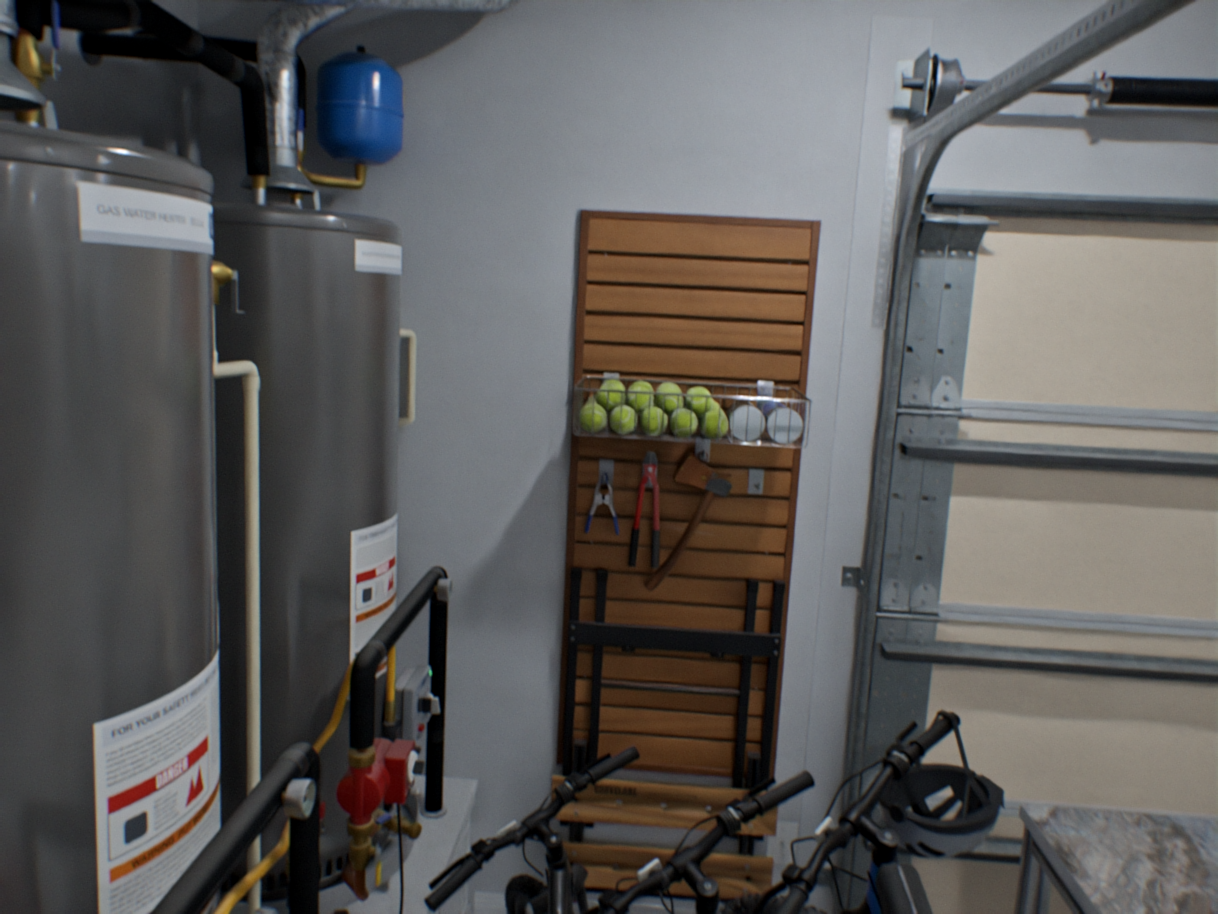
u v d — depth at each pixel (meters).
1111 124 2.302
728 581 2.508
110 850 1.141
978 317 2.336
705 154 2.361
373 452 2.049
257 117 1.879
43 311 1.003
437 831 2.388
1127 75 2.283
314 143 2.406
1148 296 2.308
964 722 2.499
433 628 2.378
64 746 1.083
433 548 2.556
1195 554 2.399
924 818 1.810
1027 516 2.406
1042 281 2.316
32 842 1.076
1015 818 2.533
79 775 1.100
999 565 2.429
